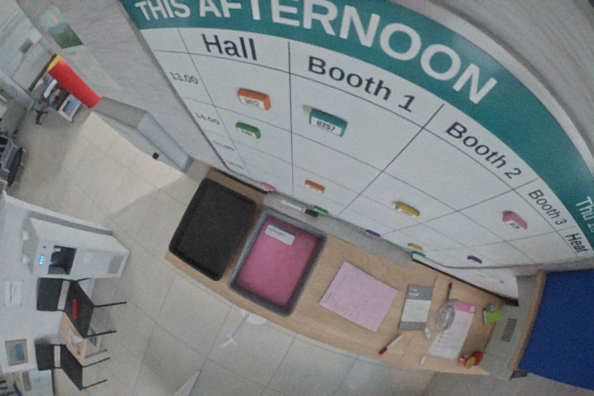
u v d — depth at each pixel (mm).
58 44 301
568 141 76
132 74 394
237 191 943
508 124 126
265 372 1449
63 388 1041
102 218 1842
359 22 131
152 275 1686
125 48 290
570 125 63
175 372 1414
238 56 228
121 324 1526
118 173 1986
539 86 70
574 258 151
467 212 298
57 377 1091
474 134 166
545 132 96
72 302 1126
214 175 967
